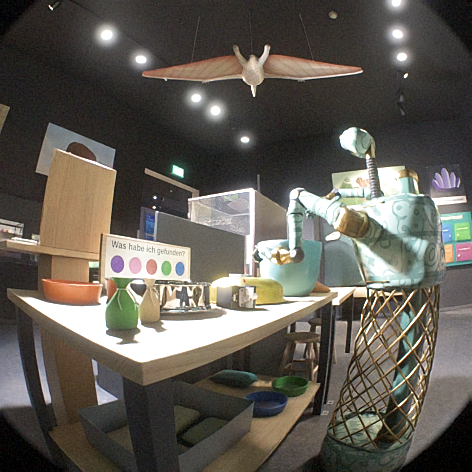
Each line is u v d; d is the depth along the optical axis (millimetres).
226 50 3002
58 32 2153
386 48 2489
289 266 1098
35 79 2566
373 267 762
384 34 2251
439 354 1615
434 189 3783
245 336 435
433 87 2925
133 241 1080
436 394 981
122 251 1025
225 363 1522
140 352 279
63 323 354
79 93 3297
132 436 272
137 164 4397
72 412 750
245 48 2956
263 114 4593
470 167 3364
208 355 342
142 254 1117
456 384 978
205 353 337
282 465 732
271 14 2324
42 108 2760
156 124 4829
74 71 3027
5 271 2296
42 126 2799
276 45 2859
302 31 2547
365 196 1165
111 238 982
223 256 1785
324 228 4818
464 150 3448
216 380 1328
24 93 2453
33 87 2565
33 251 743
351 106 4038
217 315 615
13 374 1122
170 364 279
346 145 959
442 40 1902
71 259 918
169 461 265
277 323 562
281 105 4271
